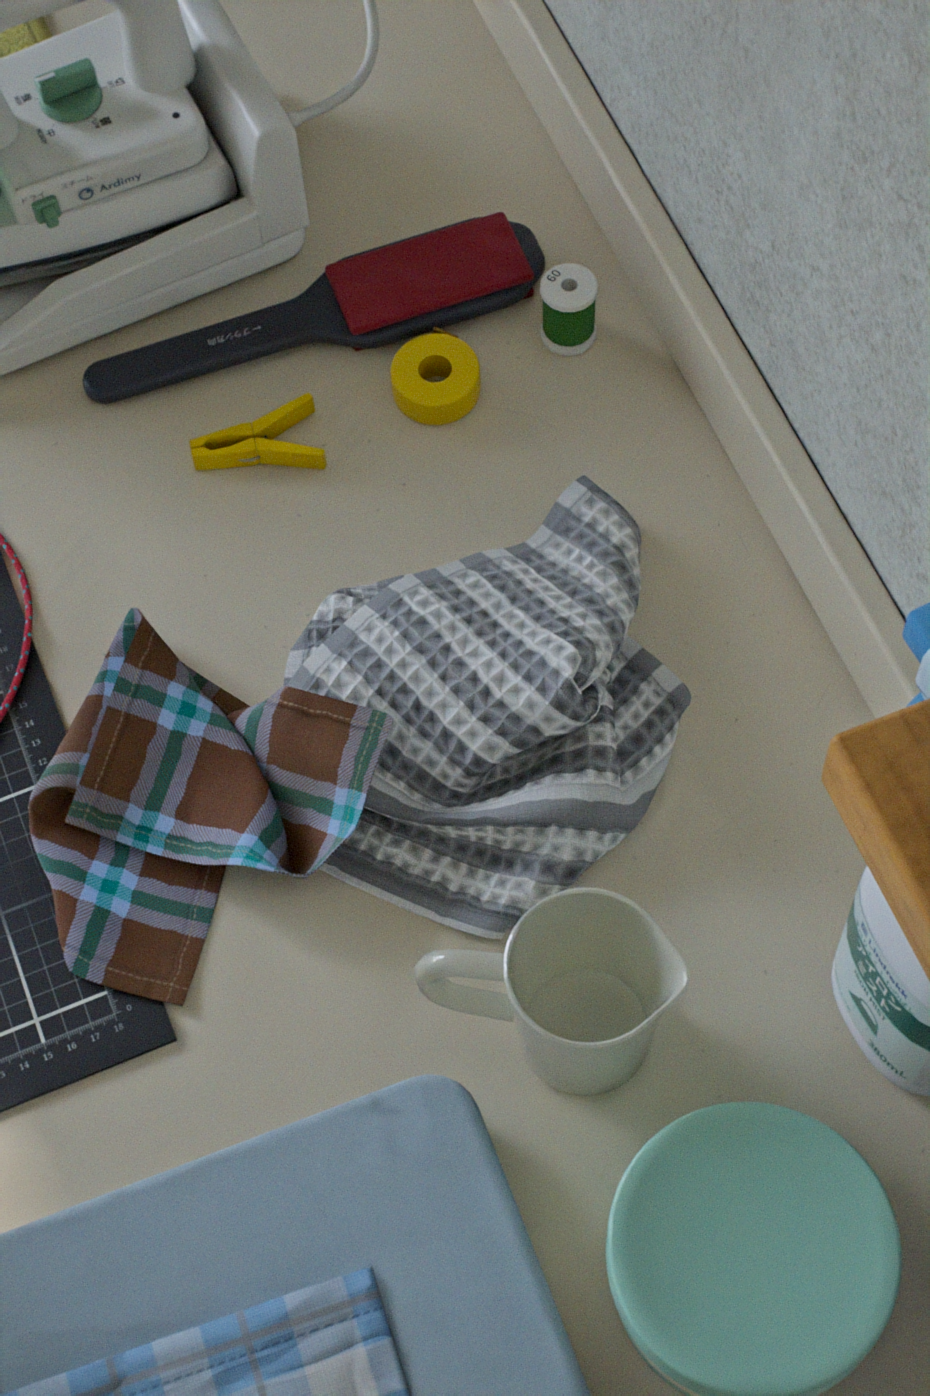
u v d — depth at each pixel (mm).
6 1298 752
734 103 827
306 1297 742
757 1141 743
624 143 970
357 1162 769
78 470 956
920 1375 749
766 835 853
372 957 835
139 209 957
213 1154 775
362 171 1034
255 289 1002
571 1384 729
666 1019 817
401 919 843
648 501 934
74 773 857
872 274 756
